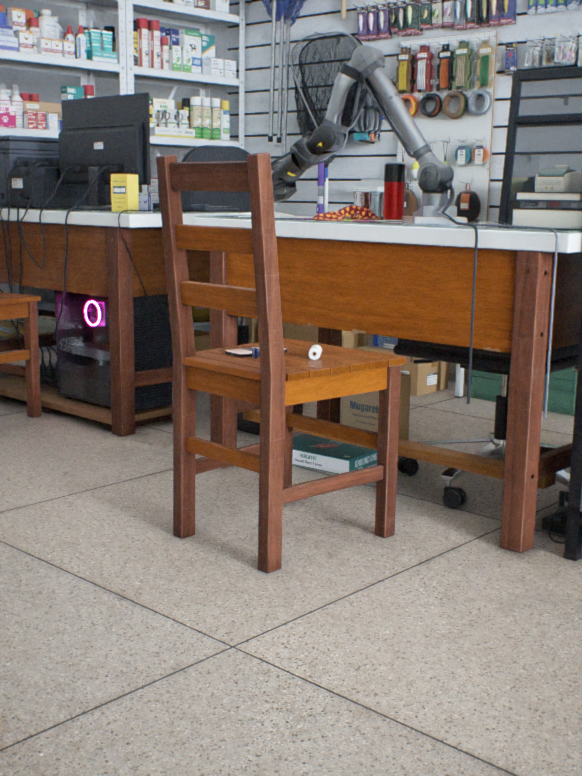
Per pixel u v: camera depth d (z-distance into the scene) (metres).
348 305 2.638
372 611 2.029
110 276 3.340
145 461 3.118
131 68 4.577
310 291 2.723
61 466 3.050
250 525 2.538
